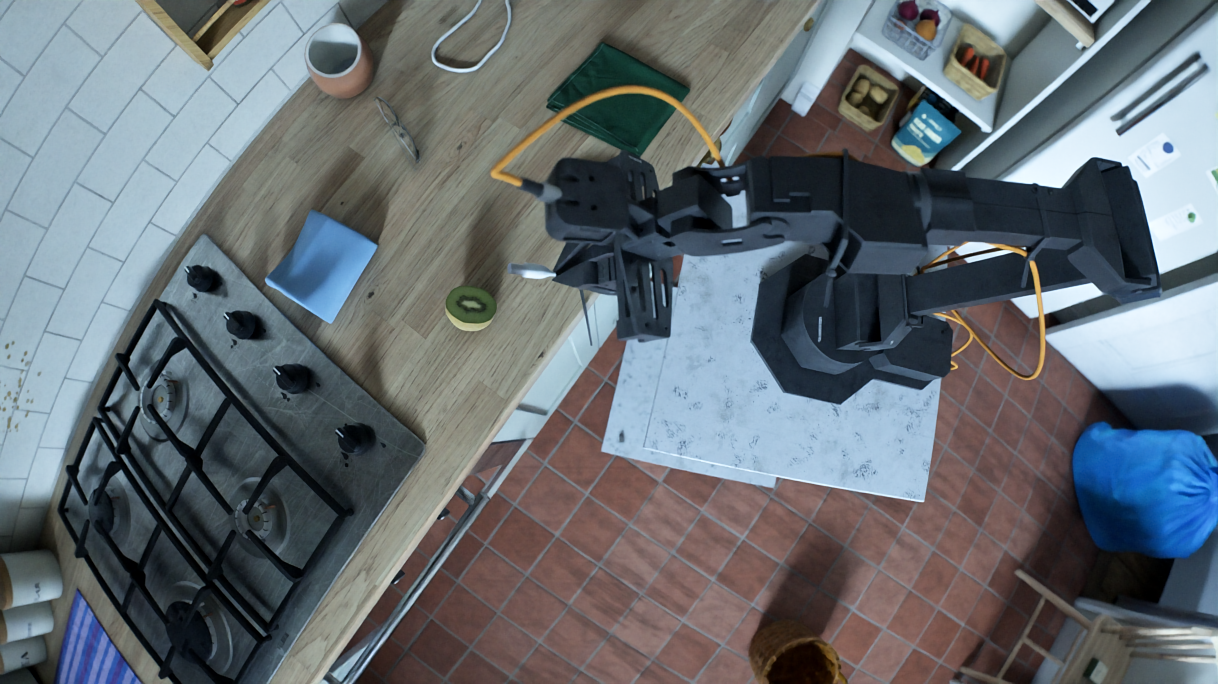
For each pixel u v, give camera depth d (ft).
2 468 1.347
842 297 1.825
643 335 1.161
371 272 1.935
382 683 4.195
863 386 2.062
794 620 4.261
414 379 1.844
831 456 2.032
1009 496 4.452
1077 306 4.457
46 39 0.874
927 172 0.901
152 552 1.667
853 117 5.303
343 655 2.452
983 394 4.700
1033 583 3.904
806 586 4.362
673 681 4.197
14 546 1.480
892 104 5.152
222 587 1.646
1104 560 4.166
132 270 1.828
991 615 4.170
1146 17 1.846
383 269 1.937
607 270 1.237
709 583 4.402
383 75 2.147
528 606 4.381
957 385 4.732
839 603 4.310
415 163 2.035
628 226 1.030
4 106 0.842
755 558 4.439
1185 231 2.291
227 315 1.765
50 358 1.524
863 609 4.286
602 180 0.961
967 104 3.921
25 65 0.846
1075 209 0.813
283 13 1.798
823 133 5.363
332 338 1.882
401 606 2.210
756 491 4.573
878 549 4.412
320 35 1.879
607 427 4.688
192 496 1.727
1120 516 3.532
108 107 1.296
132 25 1.185
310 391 1.819
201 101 1.711
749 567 4.422
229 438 1.780
